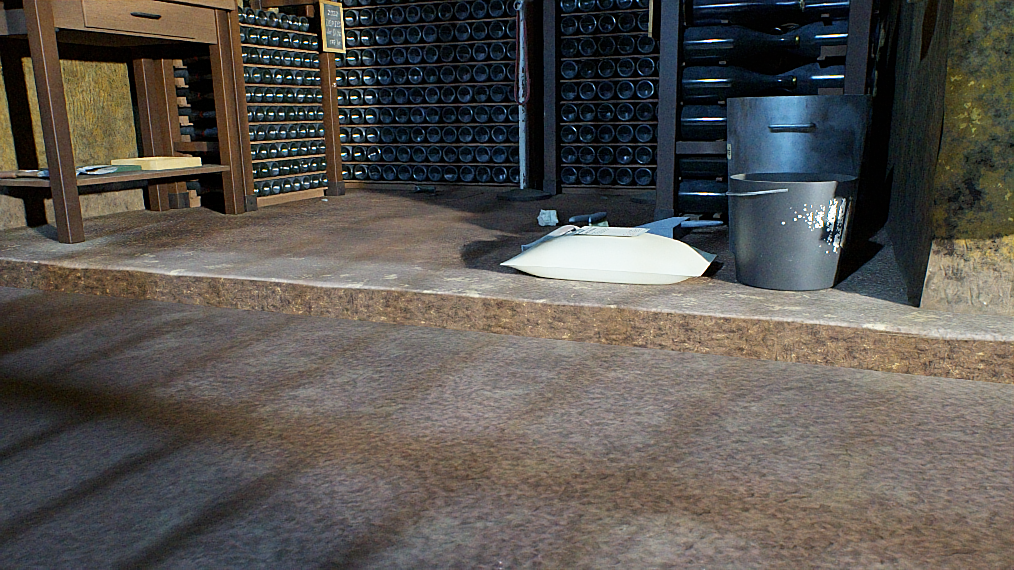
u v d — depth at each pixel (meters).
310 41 3.727
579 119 3.816
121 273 2.165
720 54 2.560
